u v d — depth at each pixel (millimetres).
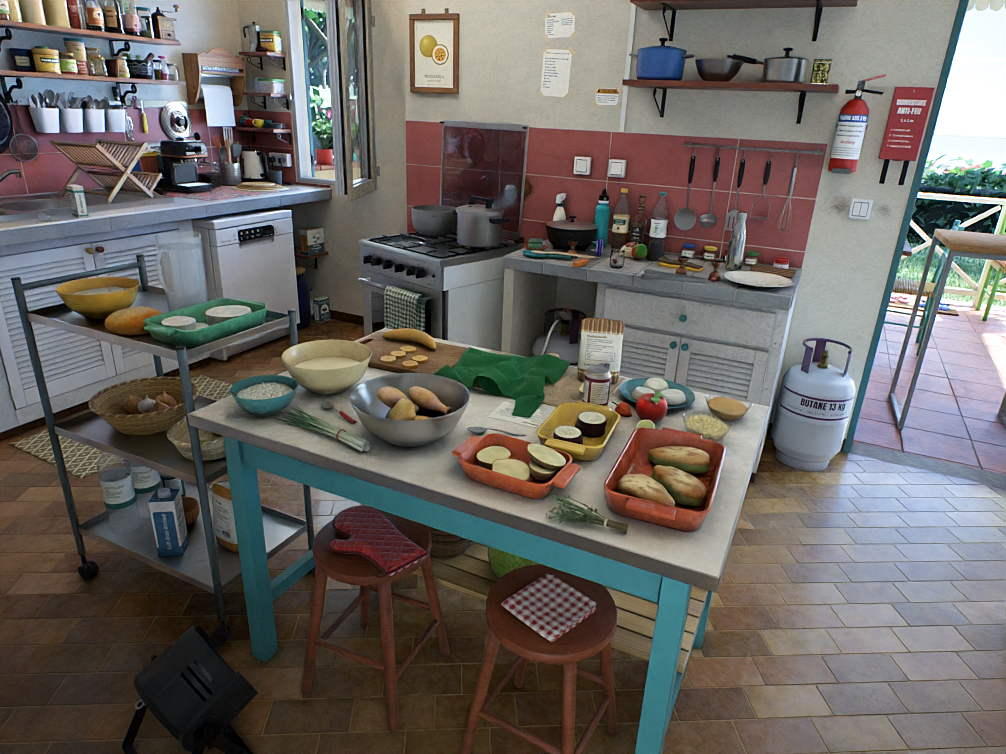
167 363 3689
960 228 4305
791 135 2906
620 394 1810
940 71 2612
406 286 3180
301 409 1641
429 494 1330
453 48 3428
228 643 1950
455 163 3646
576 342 3206
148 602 2093
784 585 2296
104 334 1730
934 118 2666
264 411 1563
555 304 3659
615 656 1964
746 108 2949
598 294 2955
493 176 3573
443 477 1368
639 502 1213
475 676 1874
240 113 4545
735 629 2089
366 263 3341
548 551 1318
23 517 2482
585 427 1540
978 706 1851
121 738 1650
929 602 2247
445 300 3086
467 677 1870
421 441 1438
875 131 2768
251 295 4007
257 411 1559
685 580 1134
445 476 1372
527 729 1721
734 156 3024
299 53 4361
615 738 1707
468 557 2009
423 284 3091
